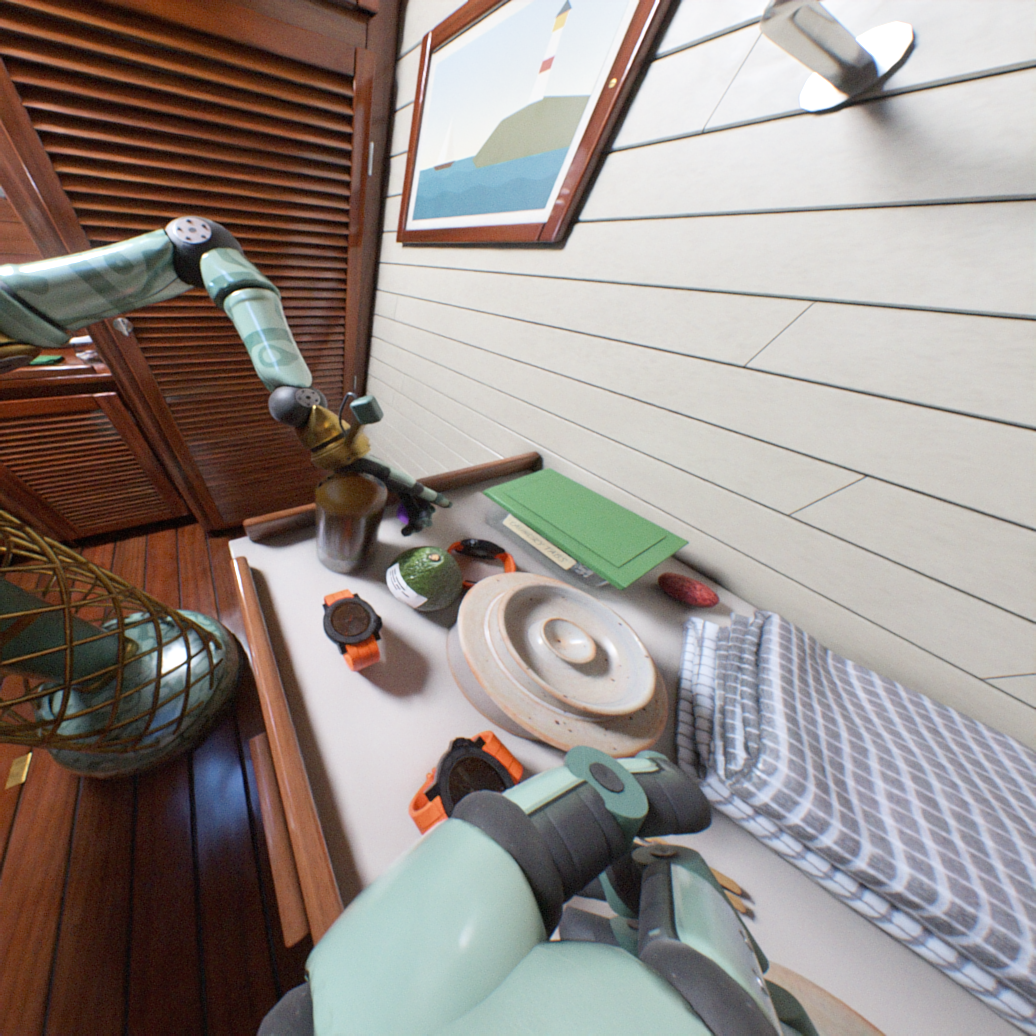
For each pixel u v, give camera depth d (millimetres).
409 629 292
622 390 385
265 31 449
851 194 224
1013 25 171
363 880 173
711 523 348
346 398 256
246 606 275
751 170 258
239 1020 493
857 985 155
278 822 236
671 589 328
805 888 179
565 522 337
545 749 225
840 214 230
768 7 163
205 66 456
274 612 298
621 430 399
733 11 243
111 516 1149
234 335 741
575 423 450
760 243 264
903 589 254
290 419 295
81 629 624
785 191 247
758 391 290
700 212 288
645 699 179
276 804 244
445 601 273
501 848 52
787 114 237
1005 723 233
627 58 287
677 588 324
